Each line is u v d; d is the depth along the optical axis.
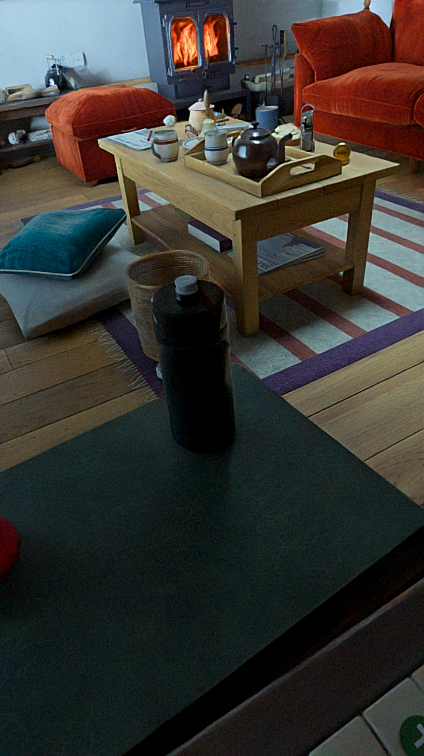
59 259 1.690
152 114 3.037
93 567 0.463
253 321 1.647
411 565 0.477
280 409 0.612
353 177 1.489
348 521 0.481
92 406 1.462
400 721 0.173
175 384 0.501
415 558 0.483
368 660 0.207
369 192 1.610
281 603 0.423
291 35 4.569
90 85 3.970
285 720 0.192
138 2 3.602
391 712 0.175
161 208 2.328
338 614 0.446
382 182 2.783
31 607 0.437
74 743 0.355
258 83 4.002
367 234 1.703
